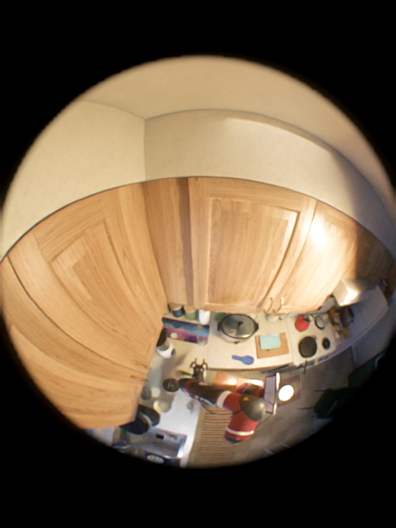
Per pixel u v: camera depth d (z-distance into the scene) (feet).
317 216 1.175
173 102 0.476
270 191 1.176
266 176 1.029
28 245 0.193
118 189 0.981
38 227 0.253
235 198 1.310
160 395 1.996
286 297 2.165
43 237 0.305
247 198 1.284
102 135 0.399
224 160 1.011
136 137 0.762
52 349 0.245
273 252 1.641
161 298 2.466
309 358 2.379
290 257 1.632
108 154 0.567
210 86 0.254
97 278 0.828
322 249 1.429
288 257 1.638
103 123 0.321
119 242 1.085
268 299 2.245
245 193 1.253
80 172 0.408
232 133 0.805
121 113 0.389
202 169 1.101
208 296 2.426
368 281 1.372
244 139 0.826
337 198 0.861
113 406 0.506
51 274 0.385
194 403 1.883
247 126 0.717
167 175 1.170
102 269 0.887
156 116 0.699
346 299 1.402
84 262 0.683
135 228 1.431
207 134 0.848
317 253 1.492
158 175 1.174
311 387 2.527
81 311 0.623
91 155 0.422
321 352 2.355
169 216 1.623
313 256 1.550
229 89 0.271
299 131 0.552
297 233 1.396
